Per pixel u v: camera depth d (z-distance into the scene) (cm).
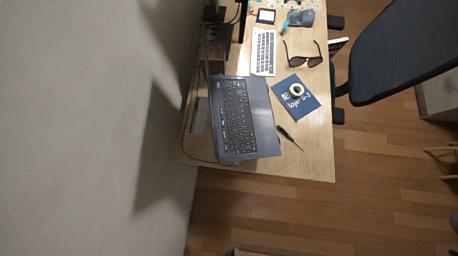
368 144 130.4
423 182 122.4
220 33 68.3
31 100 18.1
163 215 63.0
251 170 56.0
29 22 17.2
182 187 85.9
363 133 132.9
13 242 18.0
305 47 69.6
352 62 85.9
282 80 64.4
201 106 62.5
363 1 171.4
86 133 25.5
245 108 51.1
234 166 55.8
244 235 113.7
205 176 124.5
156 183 53.2
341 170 125.1
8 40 15.8
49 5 18.7
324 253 110.5
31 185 19.1
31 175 18.9
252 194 120.8
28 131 18.2
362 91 73.7
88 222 27.9
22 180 18.2
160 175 55.7
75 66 22.5
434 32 51.9
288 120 60.8
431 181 122.6
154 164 50.2
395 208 117.7
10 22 15.8
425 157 127.4
